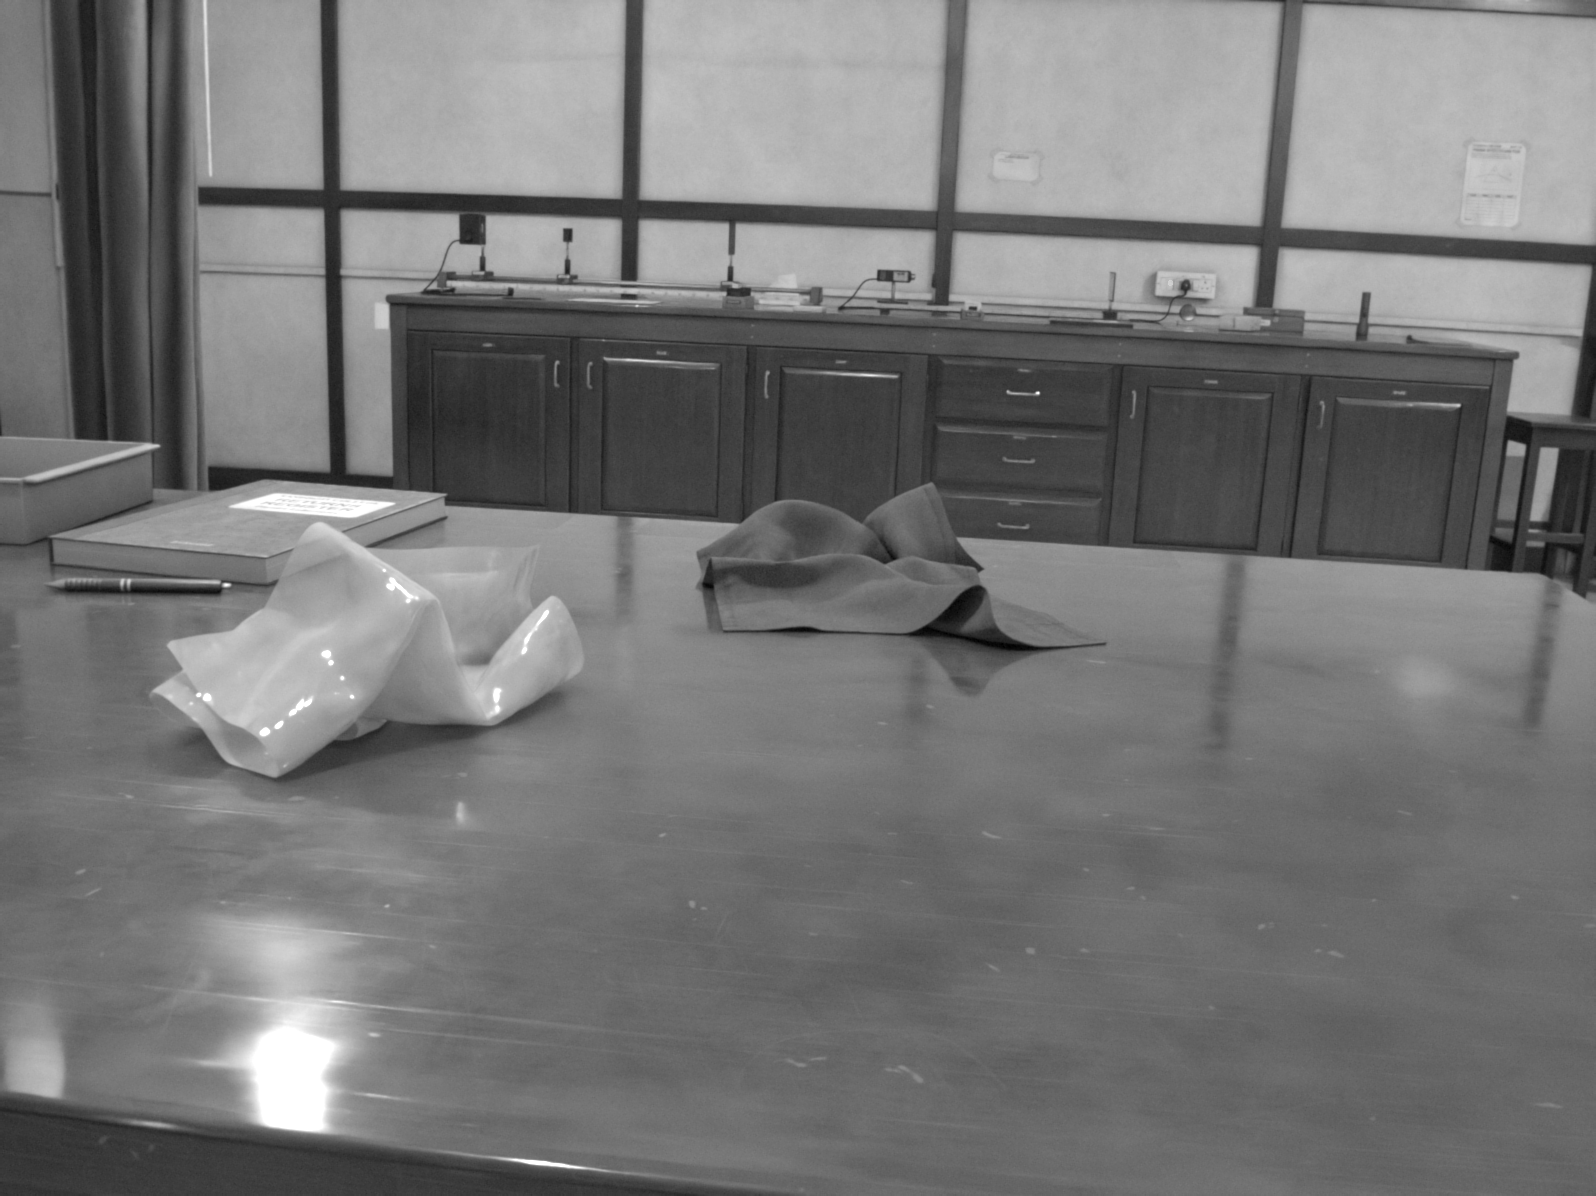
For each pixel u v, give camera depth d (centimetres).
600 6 551.0
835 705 94.2
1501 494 553.7
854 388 500.3
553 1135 47.8
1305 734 92.2
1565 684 105.8
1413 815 79.1
